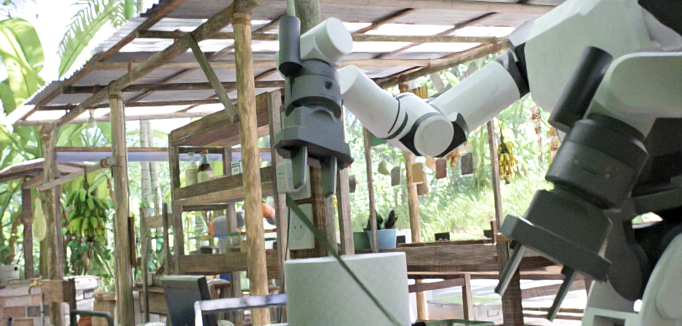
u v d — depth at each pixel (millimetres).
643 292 1112
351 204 29779
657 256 1092
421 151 1304
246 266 3551
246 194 3252
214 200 4087
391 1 3820
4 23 10998
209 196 3867
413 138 1296
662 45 1052
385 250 4955
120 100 4743
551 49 1166
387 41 4724
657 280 1069
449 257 4454
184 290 1125
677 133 1072
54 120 5909
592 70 816
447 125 1301
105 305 5434
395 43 5245
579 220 784
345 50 1175
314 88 1122
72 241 9852
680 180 1125
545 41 1178
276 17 4065
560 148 810
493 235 2503
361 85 1243
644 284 1105
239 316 4406
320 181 1398
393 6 3858
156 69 4580
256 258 3222
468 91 1345
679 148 1075
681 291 1066
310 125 1101
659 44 1039
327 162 1111
